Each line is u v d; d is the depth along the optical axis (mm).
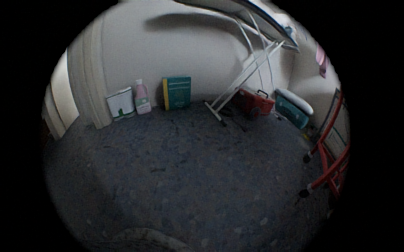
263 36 406
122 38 274
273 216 204
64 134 455
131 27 234
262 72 745
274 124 682
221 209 260
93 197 203
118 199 242
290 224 143
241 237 175
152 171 353
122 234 138
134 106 639
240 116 704
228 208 261
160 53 486
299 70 565
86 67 206
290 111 753
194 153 431
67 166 230
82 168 277
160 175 345
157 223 213
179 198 287
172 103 686
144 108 645
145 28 290
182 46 487
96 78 323
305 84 577
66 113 470
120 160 369
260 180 330
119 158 376
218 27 387
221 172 366
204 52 554
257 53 575
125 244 73
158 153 420
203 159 410
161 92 713
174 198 286
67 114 498
